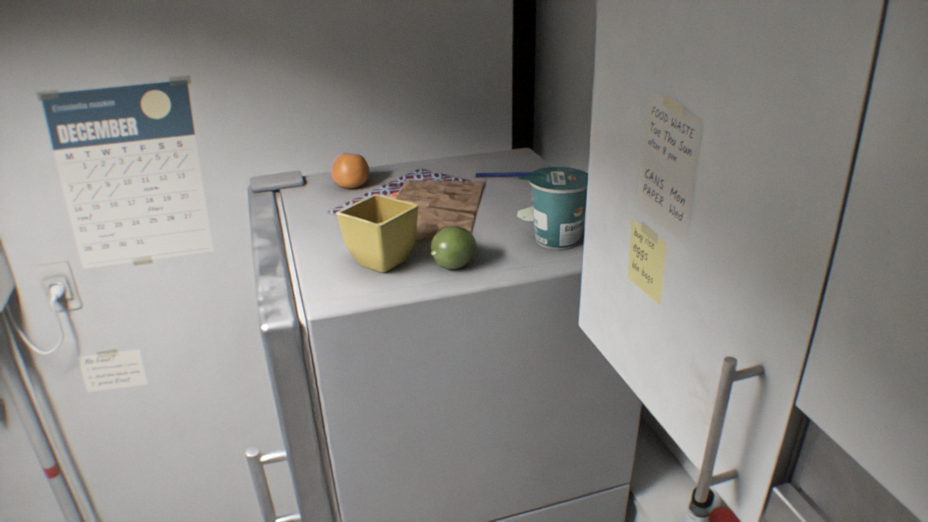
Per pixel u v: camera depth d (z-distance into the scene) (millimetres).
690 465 1383
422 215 1210
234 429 1835
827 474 580
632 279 824
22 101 1316
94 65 1336
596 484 1275
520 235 1146
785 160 545
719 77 607
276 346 930
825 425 544
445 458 1121
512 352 1067
